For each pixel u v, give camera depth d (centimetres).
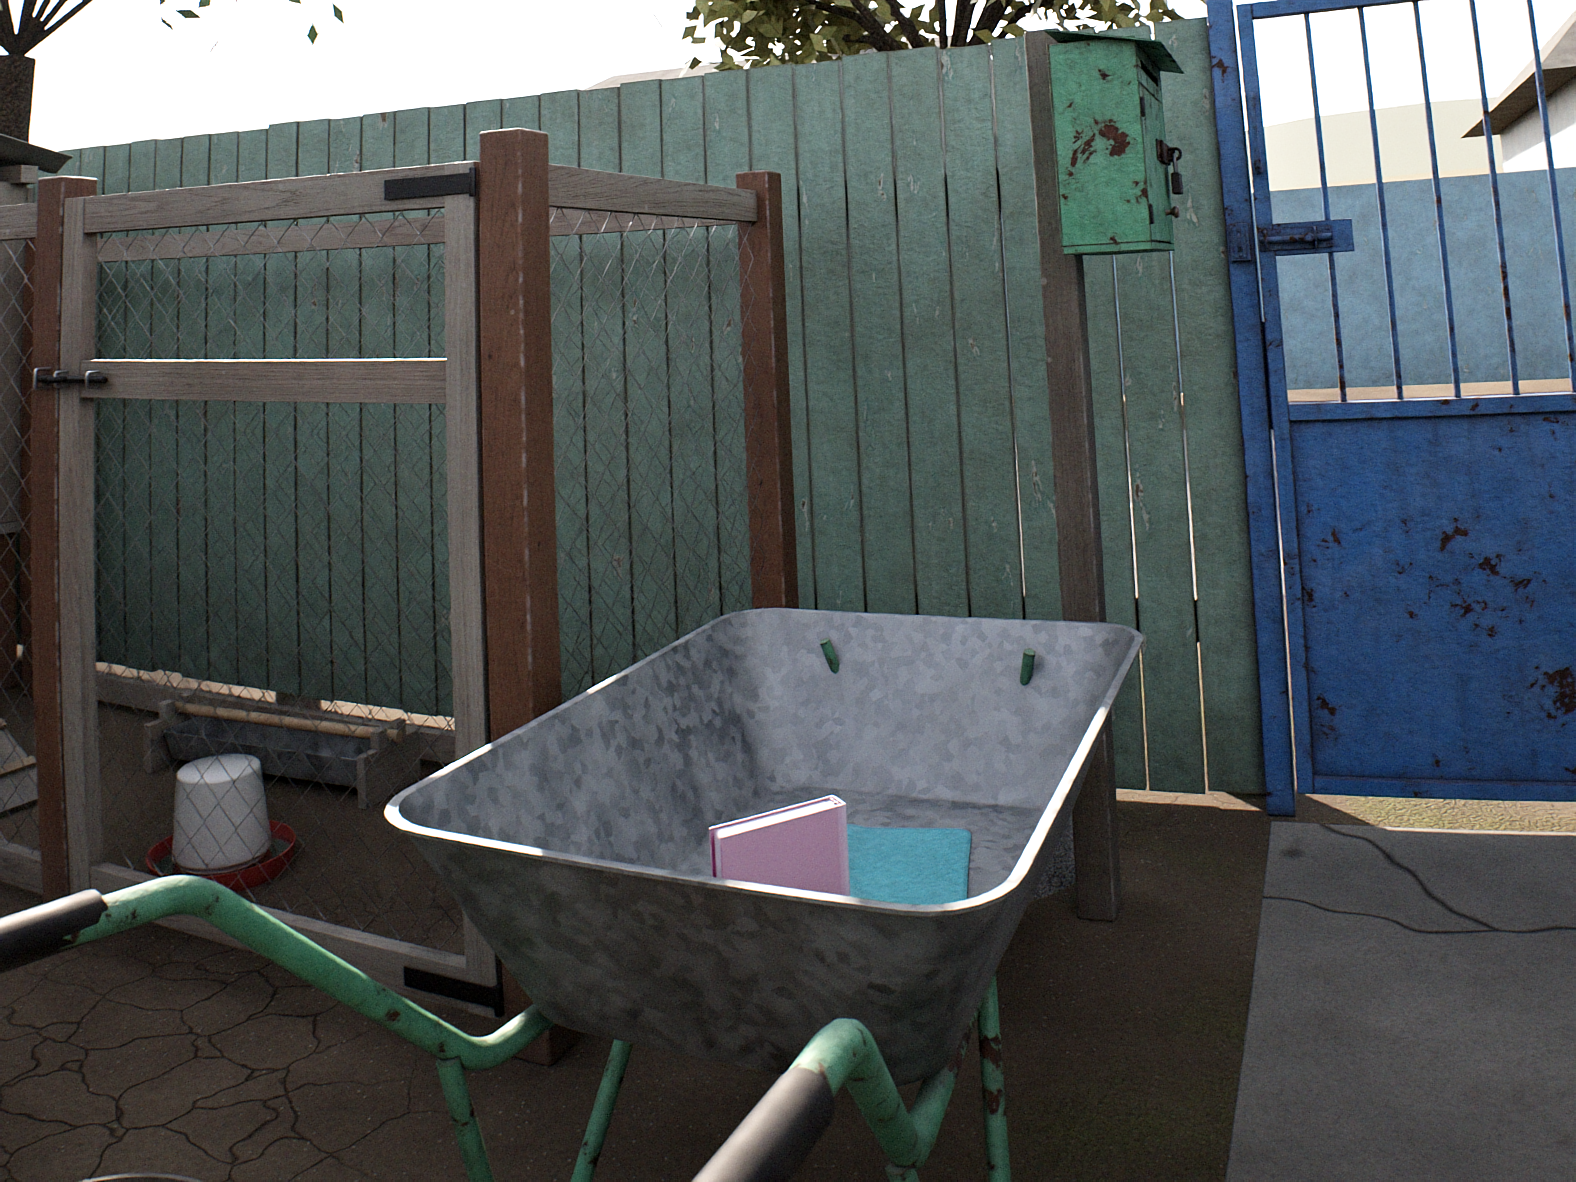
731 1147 52.8
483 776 121.4
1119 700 225.5
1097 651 160.1
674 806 144.5
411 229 269.3
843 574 248.0
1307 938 167.4
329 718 261.1
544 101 288.9
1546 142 209.3
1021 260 243.7
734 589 255.8
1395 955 160.2
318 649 292.8
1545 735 196.5
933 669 166.5
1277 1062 138.7
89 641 184.6
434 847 104.2
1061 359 192.2
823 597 248.8
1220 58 232.0
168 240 296.4
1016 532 236.7
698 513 261.0
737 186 239.5
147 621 314.6
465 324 163.6
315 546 296.9
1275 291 221.4
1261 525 218.2
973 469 241.4
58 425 190.8
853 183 258.5
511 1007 148.2
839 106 261.9
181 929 169.3
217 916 85.8
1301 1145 122.8
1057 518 189.1
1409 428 211.3
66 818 180.9
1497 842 190.5
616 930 99.6
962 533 240.5
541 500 159.9
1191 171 234.2
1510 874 179.3
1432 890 177.3
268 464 305.2
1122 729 224.5
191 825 195.8
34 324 195.2
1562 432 202.4
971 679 164.1
